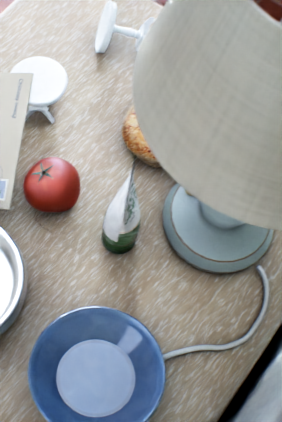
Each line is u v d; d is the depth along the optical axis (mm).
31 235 827
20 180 860
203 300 799
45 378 735
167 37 534
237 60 464
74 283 802
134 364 754
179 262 819
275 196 524
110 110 912
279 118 472
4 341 768
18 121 828
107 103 916
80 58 948
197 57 495
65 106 912
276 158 497
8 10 982
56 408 720
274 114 471
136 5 995
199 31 487
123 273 810
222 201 547
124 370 753
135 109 593
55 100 843
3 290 767
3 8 2267
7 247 775
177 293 802
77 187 810
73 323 758
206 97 501
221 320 789
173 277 810
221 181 535
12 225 832
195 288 805
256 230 807
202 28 483
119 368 753
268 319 791
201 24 483
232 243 796
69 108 911
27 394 742
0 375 750
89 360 756
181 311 792
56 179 796
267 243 814
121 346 763
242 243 798
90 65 943
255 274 816
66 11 985
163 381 722
